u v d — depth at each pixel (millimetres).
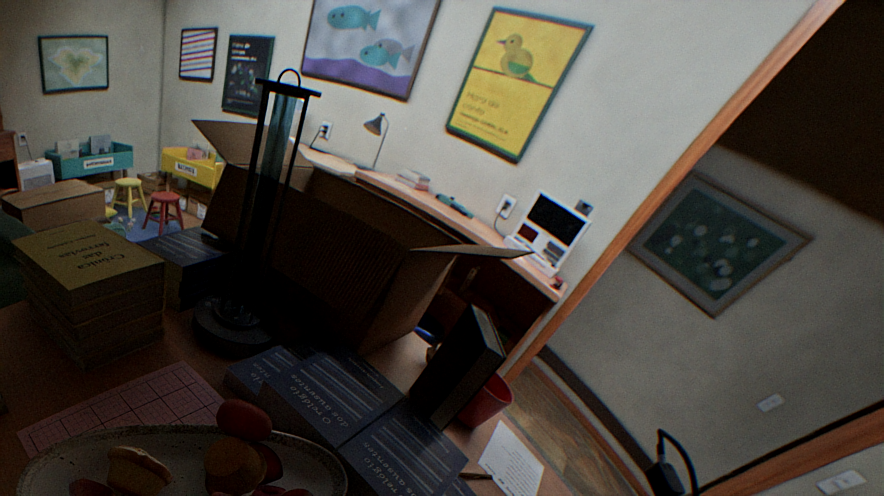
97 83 2092
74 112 2261
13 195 1372
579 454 1615
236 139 586
